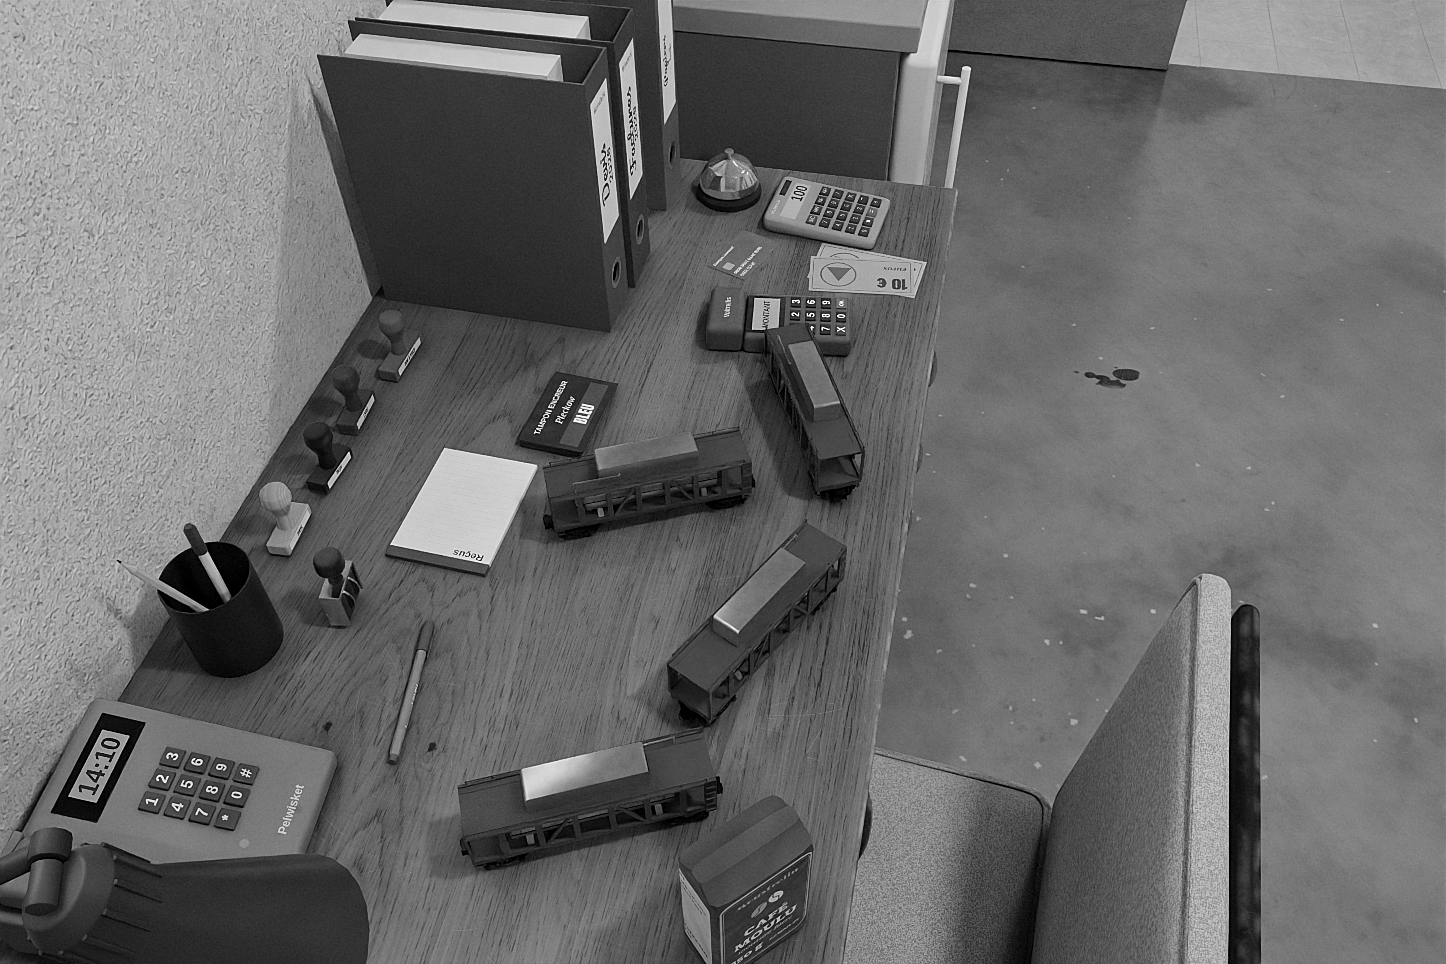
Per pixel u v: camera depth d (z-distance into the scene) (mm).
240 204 1167
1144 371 2413
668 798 951
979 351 2462
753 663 1044
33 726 991
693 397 1329
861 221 1517
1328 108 3044
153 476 1097
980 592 2056
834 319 1373
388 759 1030
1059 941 1043
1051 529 2146
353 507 1231
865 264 1479
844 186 1591
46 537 972
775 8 1589
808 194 1550
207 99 1091
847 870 963
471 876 966
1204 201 2791
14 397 914
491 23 1279
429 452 1281
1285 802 1788
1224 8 3399
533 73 1208
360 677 1094
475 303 1421
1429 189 2806
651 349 1383
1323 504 2172
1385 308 2527
